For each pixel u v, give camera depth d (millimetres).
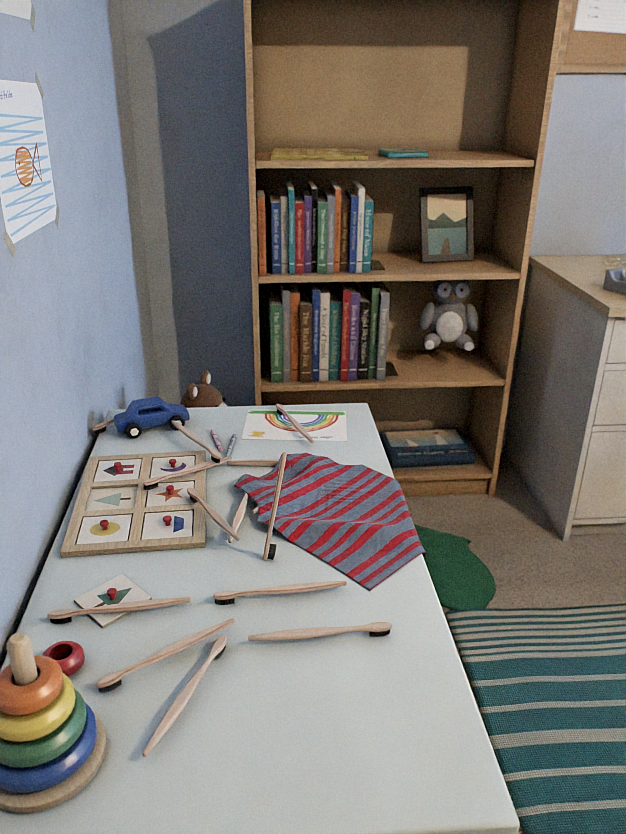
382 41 2004
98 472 1281
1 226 966
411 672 866
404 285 2325
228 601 974
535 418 2333
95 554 1075
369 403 2508
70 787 710
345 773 741
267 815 699
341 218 1967
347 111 2079
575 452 2045
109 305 1667
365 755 760
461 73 2055
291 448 1386
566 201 2264
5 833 681
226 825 689
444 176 2180
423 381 2174
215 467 1318
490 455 2344
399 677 859
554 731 1515
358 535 1102
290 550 1088
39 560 1089
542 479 2289
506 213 2132
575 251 2340
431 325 2256
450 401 2527
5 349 968
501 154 2035
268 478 1280
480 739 779
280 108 2062
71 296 1324
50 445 1164
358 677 859
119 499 1209
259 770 744
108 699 828
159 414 1437
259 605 975
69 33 1365
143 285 2187
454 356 2369
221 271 2286
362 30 1988
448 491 2372
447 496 2374
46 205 1177
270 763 751
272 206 1934
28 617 953
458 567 2017
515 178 2052
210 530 1136
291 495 1207
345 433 1444
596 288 1961
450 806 708
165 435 1435
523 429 2441
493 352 2285
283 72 2021
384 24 1985
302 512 1177
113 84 1794
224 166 2145
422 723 798
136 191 2105
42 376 1131
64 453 1246
